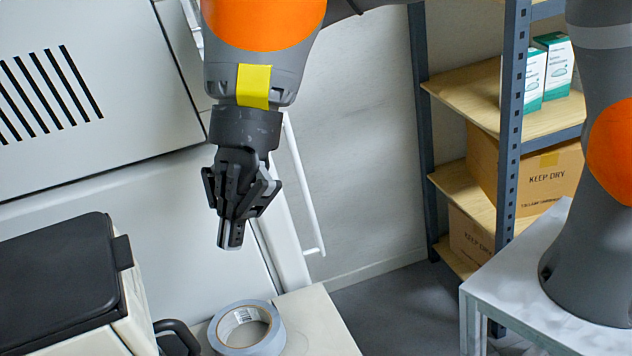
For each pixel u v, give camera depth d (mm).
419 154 1719
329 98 1504
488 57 1596
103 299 515
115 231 657
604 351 871
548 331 918
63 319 502
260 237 839
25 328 500
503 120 1172
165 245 772
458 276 1965
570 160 1382
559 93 1312
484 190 1606
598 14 623
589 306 909
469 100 1387
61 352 519
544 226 1129
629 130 668
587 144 749
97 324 515
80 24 579
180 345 792
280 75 528
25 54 579
